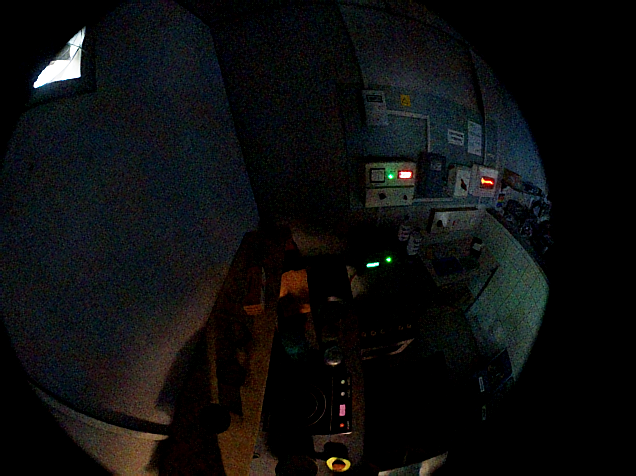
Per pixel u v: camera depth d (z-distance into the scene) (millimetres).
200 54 438
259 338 426
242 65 623
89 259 182
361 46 440
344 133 792
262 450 350
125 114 223
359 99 646
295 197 1076
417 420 501
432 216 917
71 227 148
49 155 82
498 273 581
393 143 743
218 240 639
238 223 835
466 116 421
